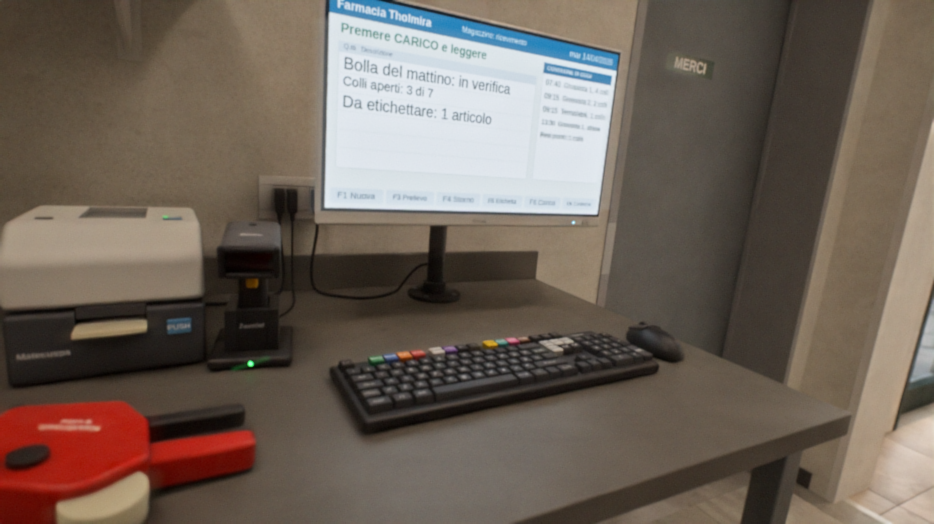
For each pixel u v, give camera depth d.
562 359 0.648
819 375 1.894
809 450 1.931
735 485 1.923
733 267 2.004
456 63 0.743
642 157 1.649
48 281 0.511
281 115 0.890
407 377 0.560
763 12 1.767
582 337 0.743
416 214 0.767
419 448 0.470
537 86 0.816
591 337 0.742
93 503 0.324
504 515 0.390
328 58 0.661
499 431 0.511
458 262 1.102
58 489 0.321
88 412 0.405
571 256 1.272
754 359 1.981
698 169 1.786
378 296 0.943
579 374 0.627
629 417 0.562
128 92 0.782
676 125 1.689
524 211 0.857
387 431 0.495
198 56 0.814
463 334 0.786
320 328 0.763
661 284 1.827
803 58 1.797
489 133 0.794
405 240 1.052
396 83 0.709
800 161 1.813
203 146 0.845
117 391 0.530
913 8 1.621
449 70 0.741
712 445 0.516
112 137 0.785
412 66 0.714
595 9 1.146
